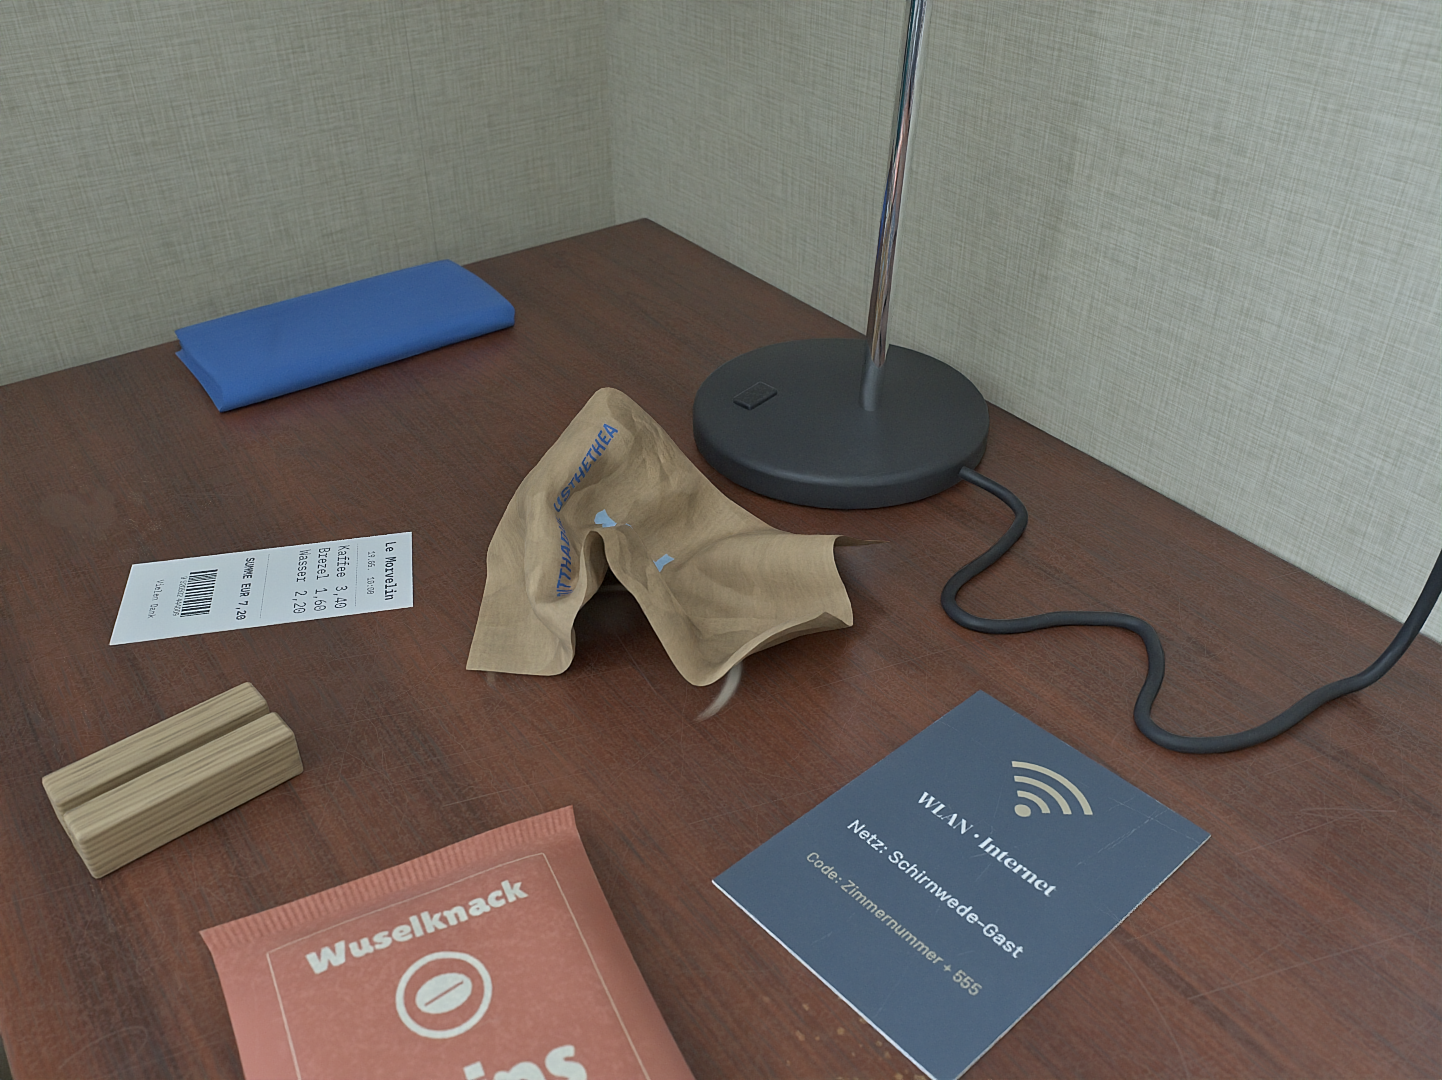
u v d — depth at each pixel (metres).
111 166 0.774
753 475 0.634
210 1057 0.388
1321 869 0.444
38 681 0.531
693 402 0.723
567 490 0.555
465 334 0.782
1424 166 0.485
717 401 0.680
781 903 0.432
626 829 0.461
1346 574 0.574
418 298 0.801
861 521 0.623
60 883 0.443
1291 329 0.555
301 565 0.596
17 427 0.706
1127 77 0.579
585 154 0.965
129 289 0.815
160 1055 0.388
